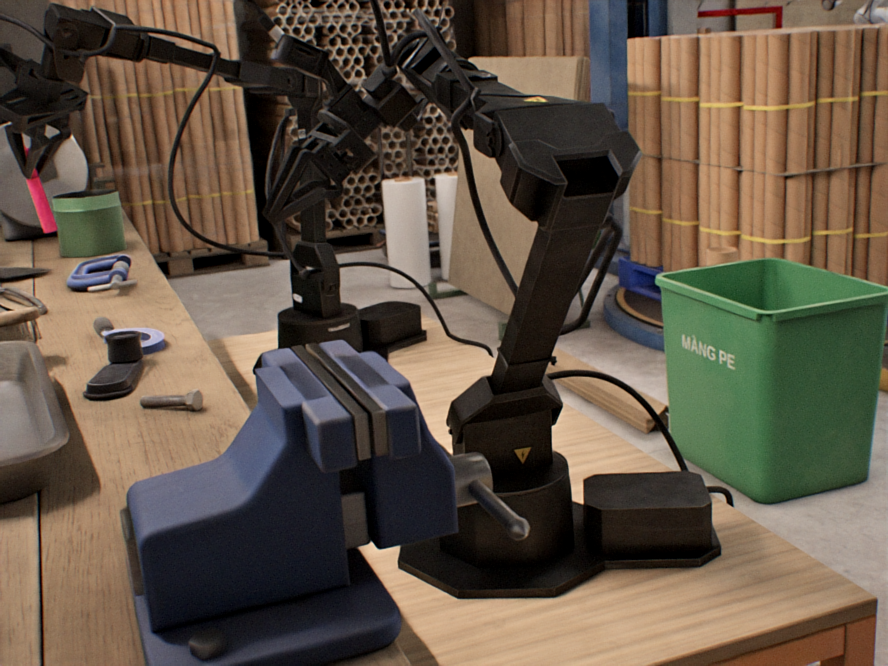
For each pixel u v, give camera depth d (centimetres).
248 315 476.6
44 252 174.9
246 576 56.0
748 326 250.6
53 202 168.2
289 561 56.7
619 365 374.4
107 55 135.9
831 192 360.7
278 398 55.9
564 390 352.1
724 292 294.9
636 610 90.2
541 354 90.7
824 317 249.9
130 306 133.6
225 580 55.6
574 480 116.8
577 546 100.0
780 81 343.8
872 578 224.0
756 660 86.6
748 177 364.8
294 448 55.2
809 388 254.3
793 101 345.4
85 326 125.0
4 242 187.0
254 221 578.0
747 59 354.7
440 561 98.8
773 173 352.4
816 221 363.2
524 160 74.4
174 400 93.5
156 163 552.4
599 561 97.0
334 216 600.8
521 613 90.8
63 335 121.5
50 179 179.7
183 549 54.4
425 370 158.6
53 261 166.6
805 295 286.6
